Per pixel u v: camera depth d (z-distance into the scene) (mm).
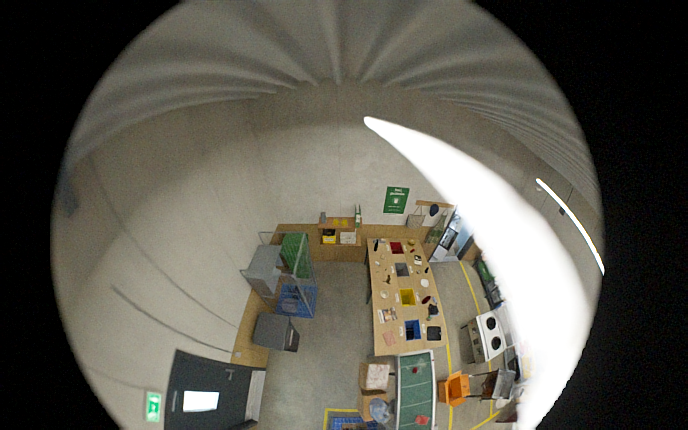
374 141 1919
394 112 1562
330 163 2241
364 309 3039
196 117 855
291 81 1171
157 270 717
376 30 260
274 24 189
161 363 503
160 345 571
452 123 1428
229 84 673
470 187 160
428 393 1148
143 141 427
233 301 1704
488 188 121
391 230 3076
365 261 3735
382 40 307
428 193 2370
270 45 296
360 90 1414
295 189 2615
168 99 384
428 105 1359
